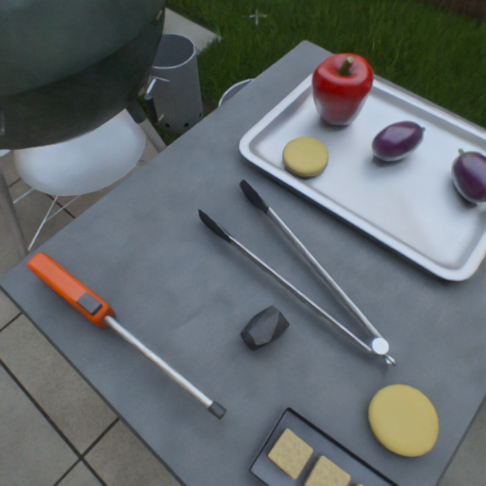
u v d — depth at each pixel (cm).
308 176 54.0
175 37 140.6
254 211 52.1
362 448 38.5
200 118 157.3
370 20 187.6
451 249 48.9
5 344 116.1
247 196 52.4
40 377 111.4
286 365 42.4
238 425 39.6
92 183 98.9
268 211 49.7
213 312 45.4
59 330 44.6
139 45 64.3
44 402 108.2
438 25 184.7
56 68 54.2
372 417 38.4
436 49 176.5
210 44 173.4
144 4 59.4
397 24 182.6
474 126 59.2
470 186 49.5
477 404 40.2
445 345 43.2
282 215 51.8
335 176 54.7
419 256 46.6
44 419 106.1
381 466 37.7
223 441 38.9
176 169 55.8
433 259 48.2
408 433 37.5
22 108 58.5
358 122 59.7
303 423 39.5
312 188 53.5
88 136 106.7
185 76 135.8
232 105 61.9
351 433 39.1
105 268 48.3
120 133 107.1
